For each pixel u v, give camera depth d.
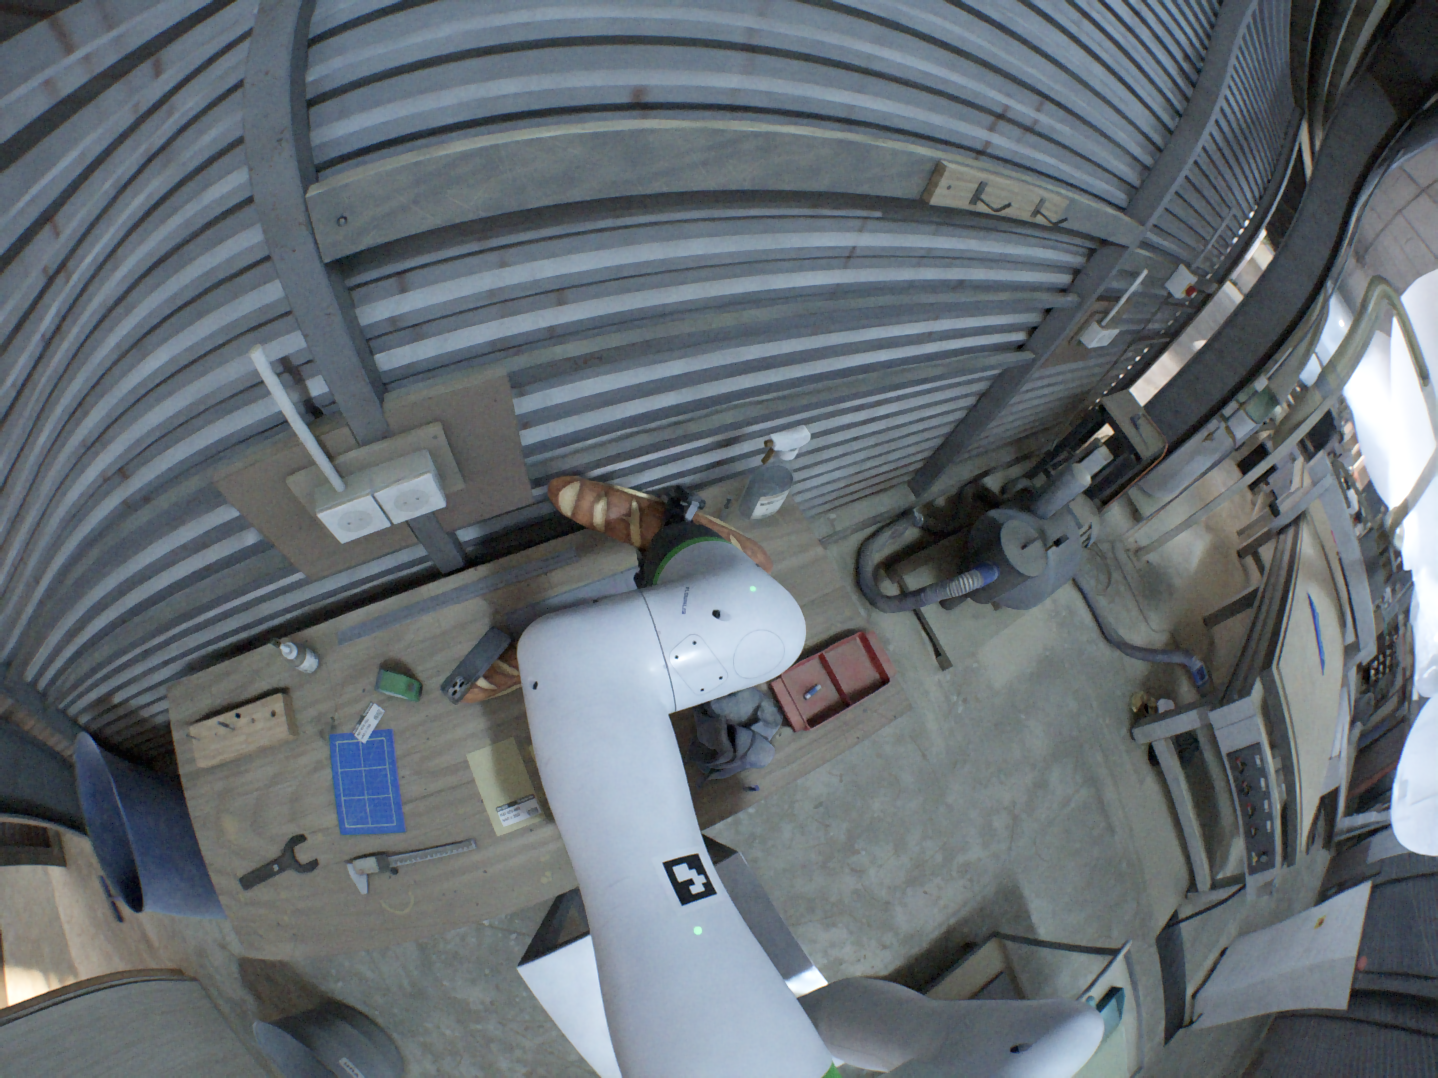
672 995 0.201
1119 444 2.437
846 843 1.565
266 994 0.716
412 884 0.626
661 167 0.447
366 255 0.433
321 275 0.354
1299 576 1.634
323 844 0.608
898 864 1.554
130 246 0.161
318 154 0.291
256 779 0.613
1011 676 1.994
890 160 0.542
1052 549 1.694
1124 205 0.913
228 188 0.240
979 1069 0.167
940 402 1.550
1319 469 1.801
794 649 0.394
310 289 0.357
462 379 0.586
